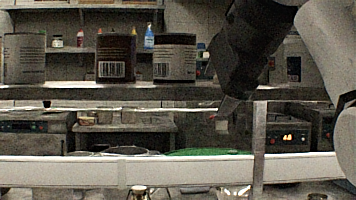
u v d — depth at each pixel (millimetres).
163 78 909
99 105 3888
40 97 809
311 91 898
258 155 1063
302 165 1090
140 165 1021
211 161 1048
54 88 811
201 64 3162
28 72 865
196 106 3197
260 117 1053
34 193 1209
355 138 327
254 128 1064
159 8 3566
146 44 3696
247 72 577
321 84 988
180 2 3904
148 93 842
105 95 829
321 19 413
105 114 3325
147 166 1024
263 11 499
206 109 1106
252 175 1070
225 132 3172
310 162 1093
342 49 393
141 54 3899
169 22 3908
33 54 869
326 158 1100
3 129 3006
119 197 1263
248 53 565
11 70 858
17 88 799
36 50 875
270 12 498
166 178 1034
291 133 3338
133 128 3239
